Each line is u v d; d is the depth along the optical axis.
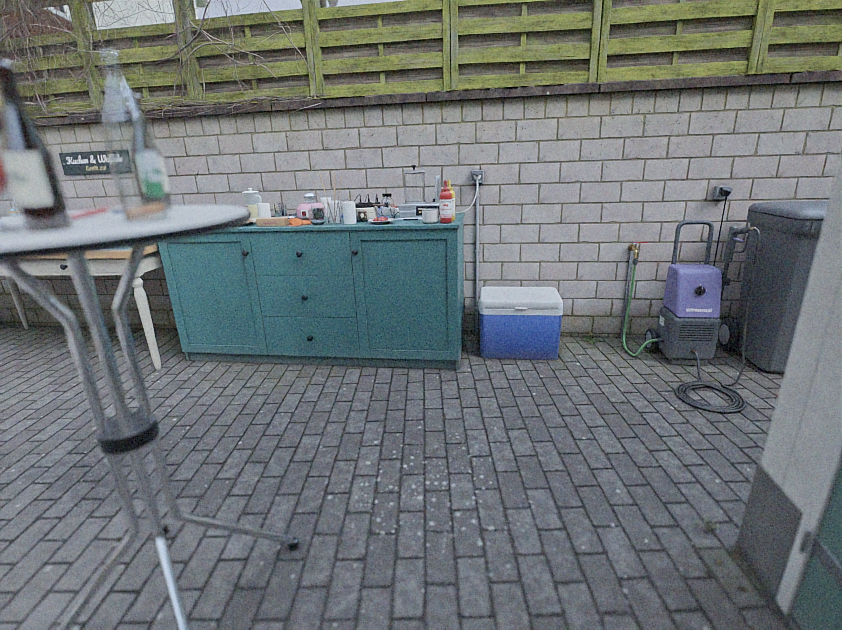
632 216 2.733
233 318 2.699
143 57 2.925
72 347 0.938
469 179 2.800
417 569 1.332
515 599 1.228
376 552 1.396
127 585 1.308
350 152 2.850
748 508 1.319
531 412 2.144
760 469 1.265
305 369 2.690
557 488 1.640
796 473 1.125
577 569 1.311
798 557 1.104
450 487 1.667
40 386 2.587
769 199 2.594
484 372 2.569
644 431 1.961
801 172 2.523
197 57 2.903
